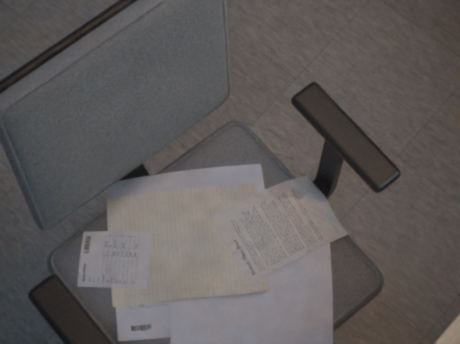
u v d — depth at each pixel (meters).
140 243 2.185
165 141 2.142
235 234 2.196
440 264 2.678
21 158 1.855
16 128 1.778
